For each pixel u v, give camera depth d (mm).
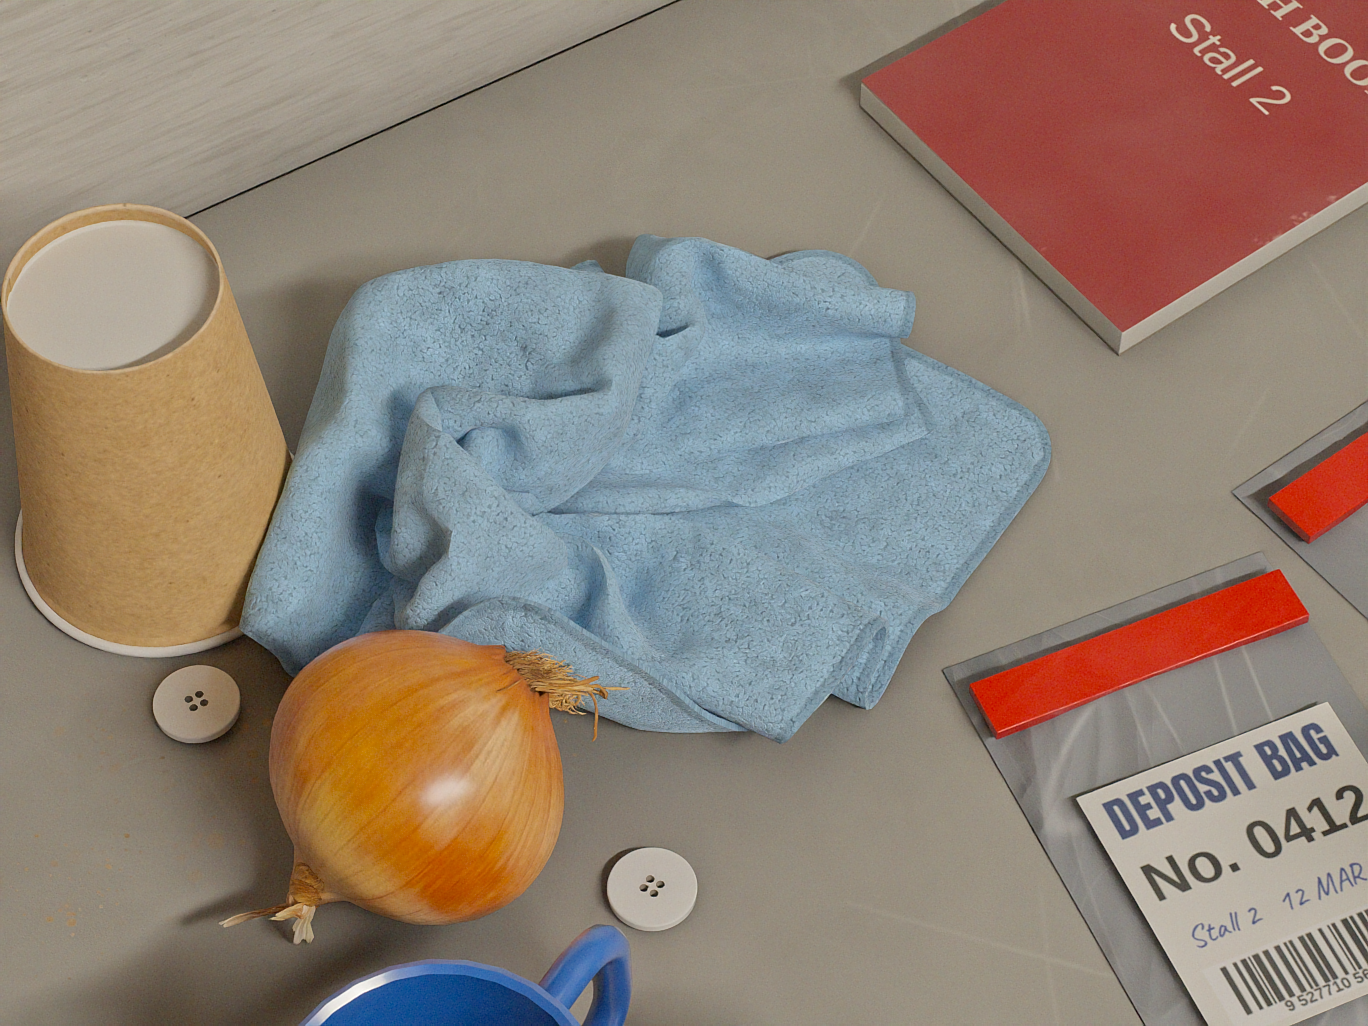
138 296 906
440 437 931
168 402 894
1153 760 935
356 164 1077
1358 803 925
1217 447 1009
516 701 874
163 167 1047
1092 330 1035
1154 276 1033
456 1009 813
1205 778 929
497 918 915
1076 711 946
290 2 1024
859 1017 897
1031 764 939
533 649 910
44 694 958
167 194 1057
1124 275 1033
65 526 933
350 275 1049
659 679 917
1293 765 932
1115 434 1012
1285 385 1022
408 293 975
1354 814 923
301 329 1037
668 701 924
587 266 1036
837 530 987
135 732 950
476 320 979
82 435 899
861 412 995
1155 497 998
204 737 944
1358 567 978
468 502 921
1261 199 1051
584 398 943
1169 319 1034
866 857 925
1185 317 1038
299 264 1052
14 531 992
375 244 1057
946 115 1072
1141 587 979
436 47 1076
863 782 940
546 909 916
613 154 1079
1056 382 1023
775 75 1099
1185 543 988
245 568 955
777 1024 895
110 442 900
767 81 1097
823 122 1087
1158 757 936
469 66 1091
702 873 923
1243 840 918
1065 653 954
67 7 975
